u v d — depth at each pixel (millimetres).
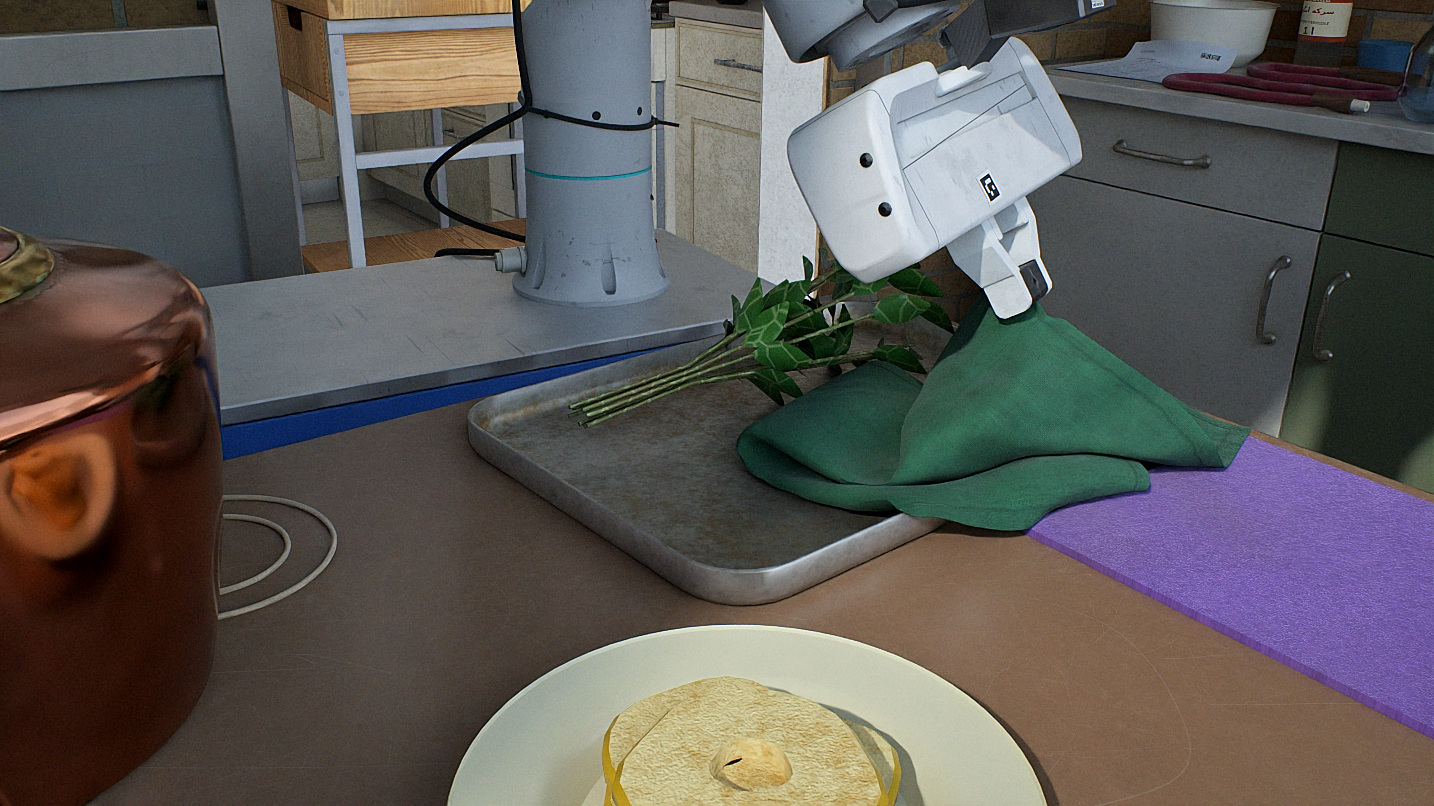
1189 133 1973
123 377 334
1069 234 2207
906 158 503
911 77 506
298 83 2113
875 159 484
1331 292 1805
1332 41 2175
